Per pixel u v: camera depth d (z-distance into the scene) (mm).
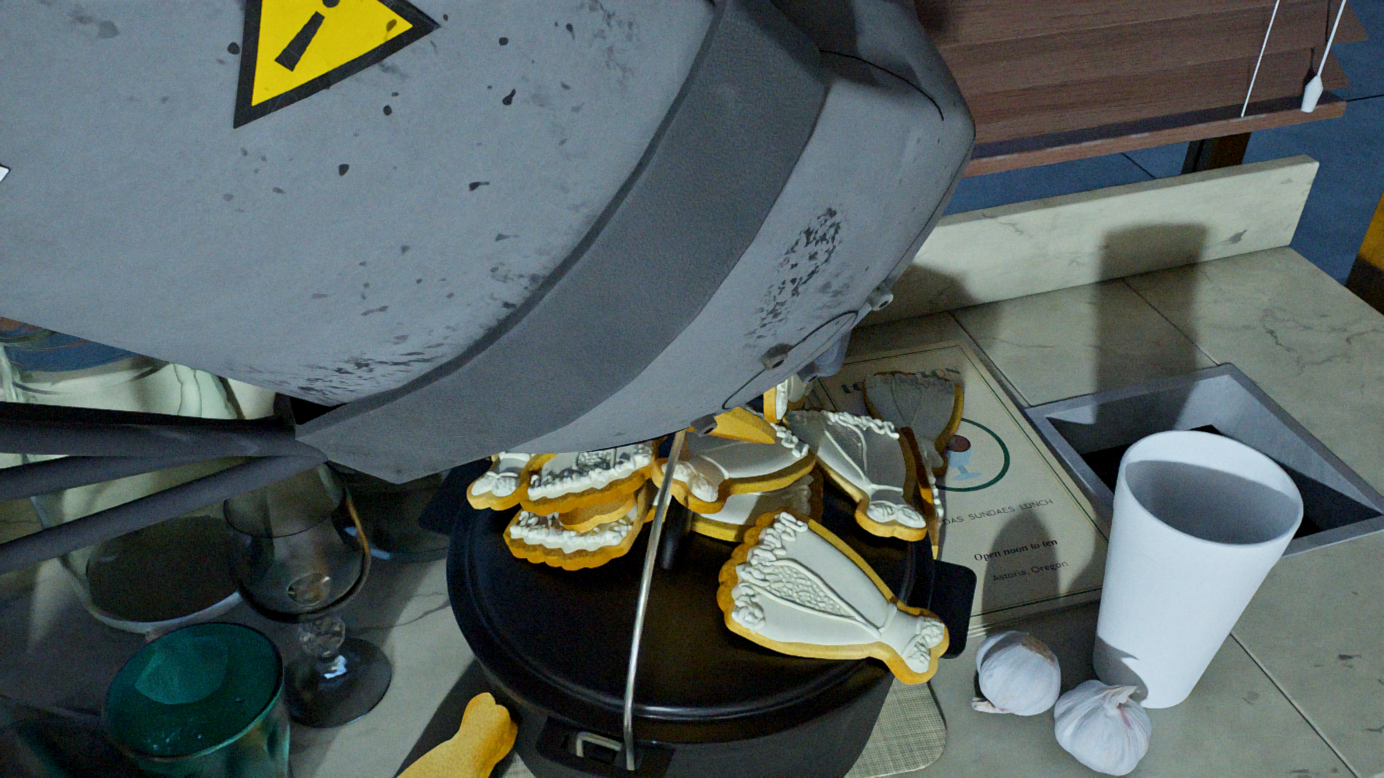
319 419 167
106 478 165
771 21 148
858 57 177
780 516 608
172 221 117
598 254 142
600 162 137
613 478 612
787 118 150
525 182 132
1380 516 836
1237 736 695
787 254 171
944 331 1005
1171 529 613
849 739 619
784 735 560
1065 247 1026
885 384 927
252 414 867
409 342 145
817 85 152
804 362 218
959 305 1027
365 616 758
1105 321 1019
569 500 613
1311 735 696
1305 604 774
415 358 149
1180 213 1046
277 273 128
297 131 114
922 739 688
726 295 168
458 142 124
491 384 153
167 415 162
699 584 601
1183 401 963
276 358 145
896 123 177
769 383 214
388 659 732
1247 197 1061
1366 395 944
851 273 191
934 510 687
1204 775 674
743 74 143
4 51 98
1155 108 1029
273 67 109
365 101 116
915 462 701
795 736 568
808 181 165
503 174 130
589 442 204
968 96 954
